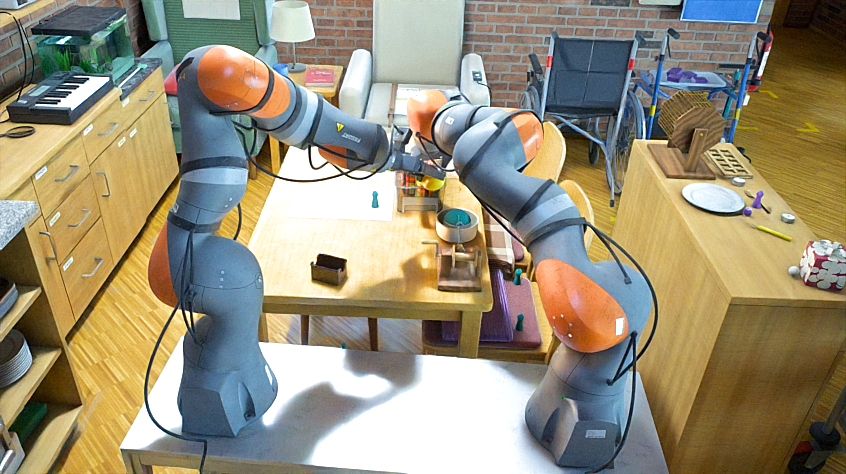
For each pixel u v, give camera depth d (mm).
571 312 1314
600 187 3954
